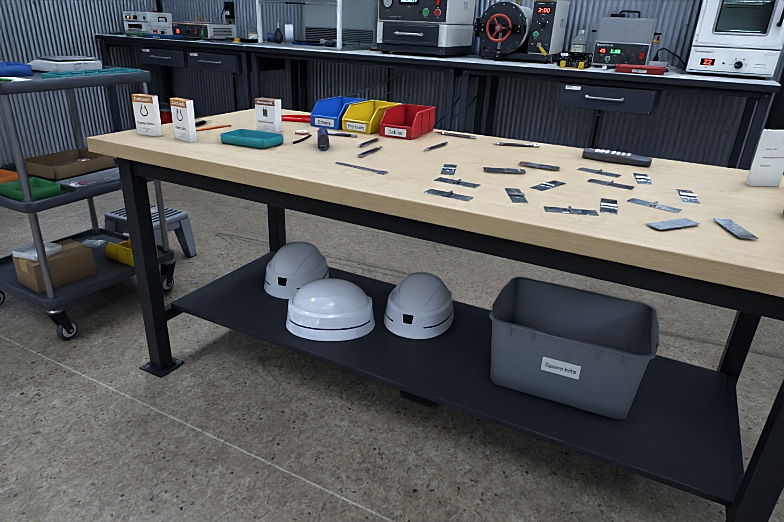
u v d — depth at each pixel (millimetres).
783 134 1249
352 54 3119
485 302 2337
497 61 2948
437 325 1646
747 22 2669
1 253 2605
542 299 1579
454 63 2862
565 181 1272
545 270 2665
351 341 1613
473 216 1038
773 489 989
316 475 1423
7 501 1312
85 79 1775
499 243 1086
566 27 3162
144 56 3904
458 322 1738
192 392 1712
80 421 1574
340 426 1596
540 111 3390
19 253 1931
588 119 3277
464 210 1048
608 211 1075
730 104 2922
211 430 1561
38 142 3920
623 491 1413
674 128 3077
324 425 1598
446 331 1685
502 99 3476
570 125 3336
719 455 1237
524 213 1046
